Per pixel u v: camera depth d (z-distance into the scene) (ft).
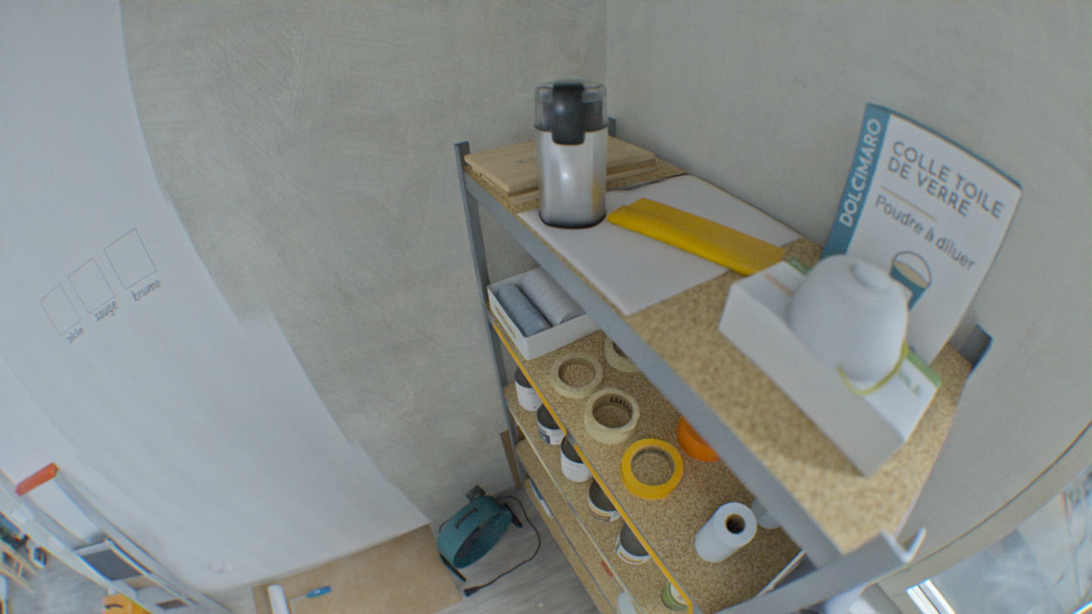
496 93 2.436
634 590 2.516
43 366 1.223
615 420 2.367
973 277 0.732
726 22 1.618
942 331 0.890
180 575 3.317
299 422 3.187
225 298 2.211
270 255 2.263
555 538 4.984
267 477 3.328
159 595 2.590
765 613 0.989
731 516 1.578
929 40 0.749
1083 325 0.445
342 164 2.206
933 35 0.719
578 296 1.542
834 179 1.520
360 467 3.975
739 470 0.972
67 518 1.677
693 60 1.959
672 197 1.996
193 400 2.416
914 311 0.985
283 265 2.359
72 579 2.435
